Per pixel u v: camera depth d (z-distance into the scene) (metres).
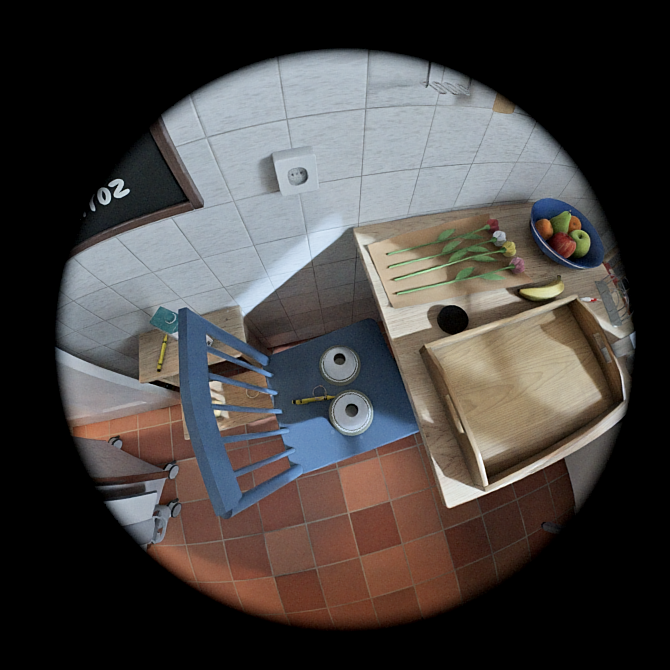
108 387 0.815
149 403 1.111
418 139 0.506
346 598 0.953
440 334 0.592
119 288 0.661
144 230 0.528
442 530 1.056
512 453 0.489
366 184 0.590
